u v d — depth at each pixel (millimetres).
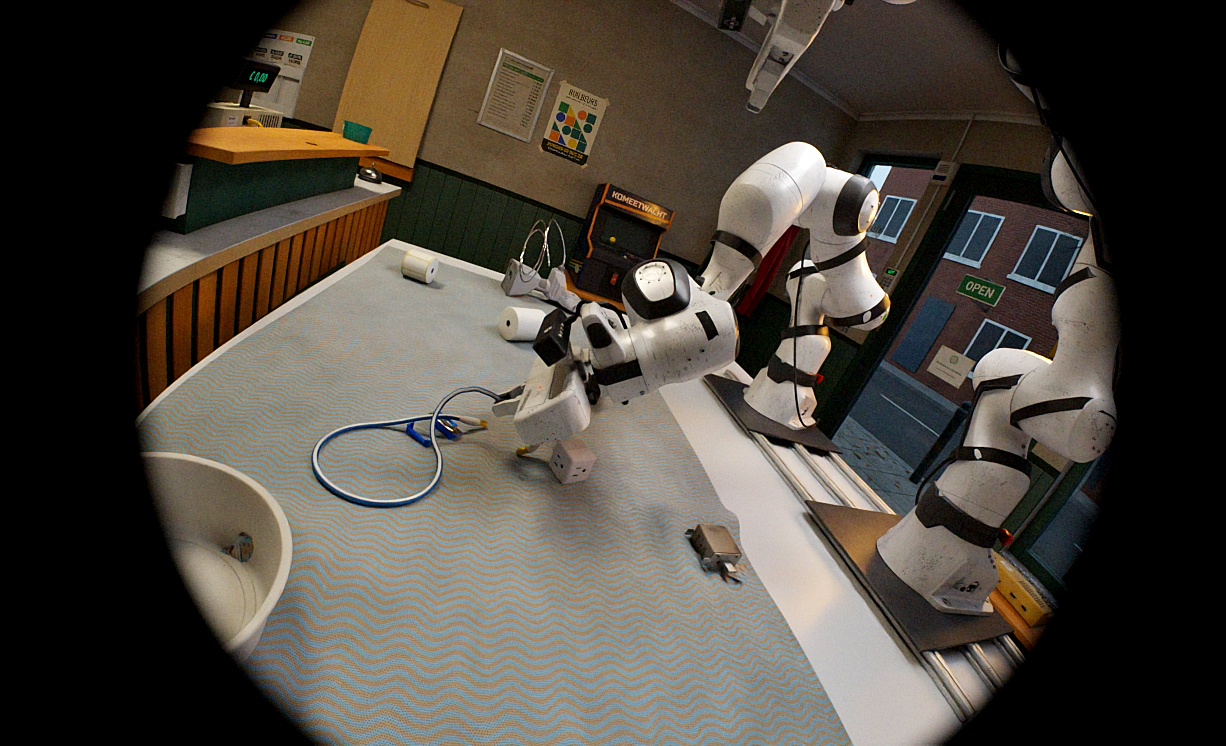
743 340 3559
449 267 1232
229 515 300
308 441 446
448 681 294
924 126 2392
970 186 2055
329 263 1171
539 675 327
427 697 277
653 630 410
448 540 413
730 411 1051
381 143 2274
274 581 243
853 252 835
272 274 835
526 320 900
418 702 272
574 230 2849
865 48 2038
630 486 616
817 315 1023
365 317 757
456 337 834
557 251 2883
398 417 550
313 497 386
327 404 513
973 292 1850
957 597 593
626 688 344
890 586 581
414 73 2179
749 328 3521
